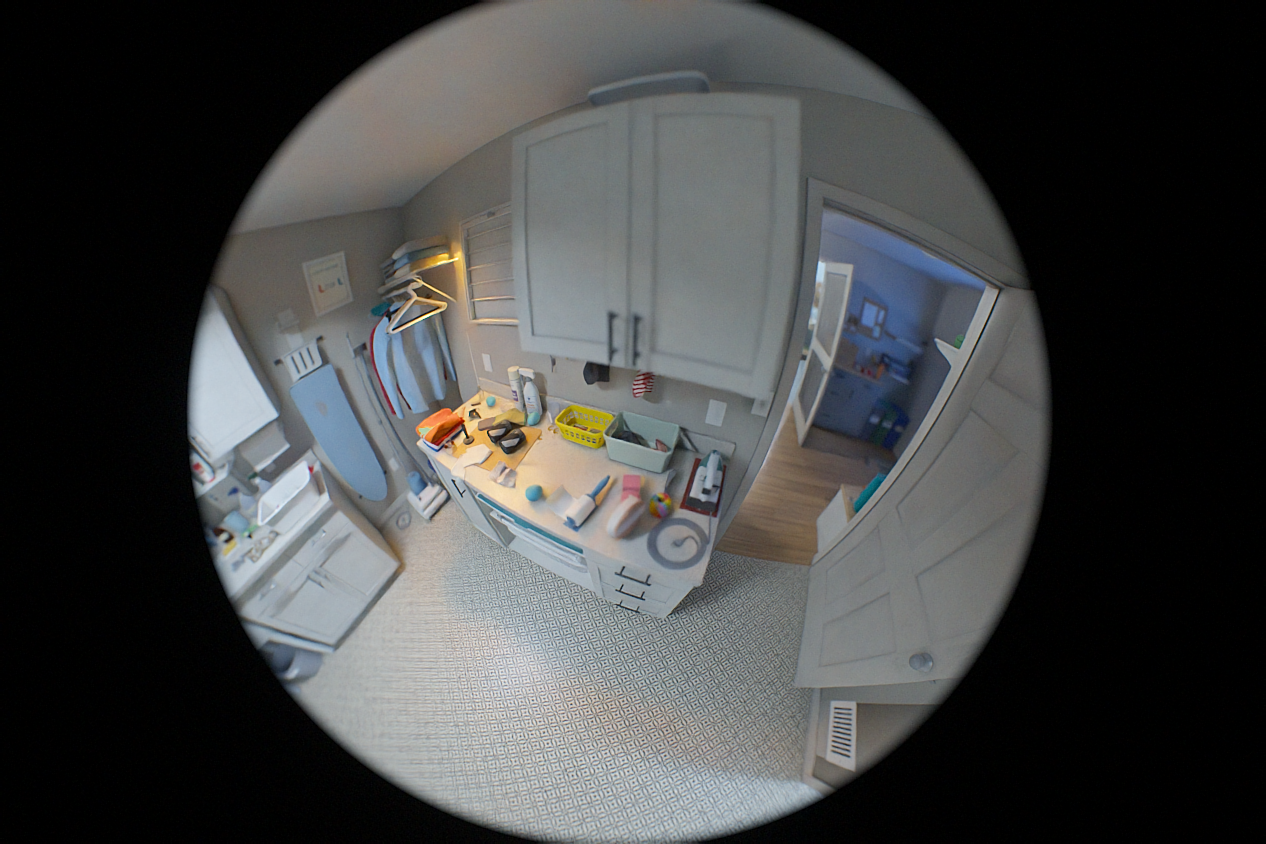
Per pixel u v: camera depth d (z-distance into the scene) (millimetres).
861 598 639
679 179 393
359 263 914
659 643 1089
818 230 492
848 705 353
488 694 699
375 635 738
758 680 768
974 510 250
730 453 1087
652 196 435
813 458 2299
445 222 990
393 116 239
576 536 820
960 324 998
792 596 1195
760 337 526
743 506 1919
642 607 1147
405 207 1002
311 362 764
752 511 1868
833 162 329
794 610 1102
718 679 833
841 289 1598
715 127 278
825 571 1096
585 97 434
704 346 607
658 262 536
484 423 1273
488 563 1479
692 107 257
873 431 2301
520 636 1074
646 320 623
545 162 446
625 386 1155
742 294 498
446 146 546
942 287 1141
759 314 505
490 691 719
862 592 656
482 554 1530
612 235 527
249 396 358
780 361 814
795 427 2748
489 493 941
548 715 663
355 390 1190
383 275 1081
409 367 1233
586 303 667
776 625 1050
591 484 1011
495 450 1140
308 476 633
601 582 1066
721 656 960
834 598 854
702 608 1264
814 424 2774
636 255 537
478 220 882
